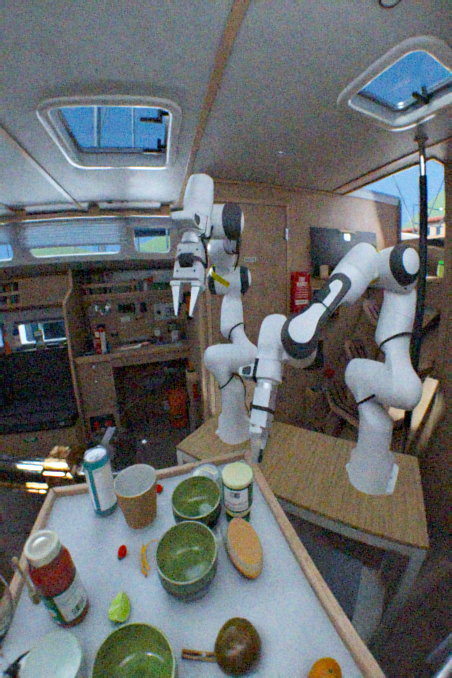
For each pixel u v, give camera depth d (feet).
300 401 6.416
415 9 1.232
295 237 5.651
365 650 0.843
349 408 5.498
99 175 4.214
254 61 2.030
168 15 1.480
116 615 1.053
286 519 1.689
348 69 2.035
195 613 1.168
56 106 2.203
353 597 2.711
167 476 2.217
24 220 5.217
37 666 0.712
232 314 3.568
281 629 1.067
